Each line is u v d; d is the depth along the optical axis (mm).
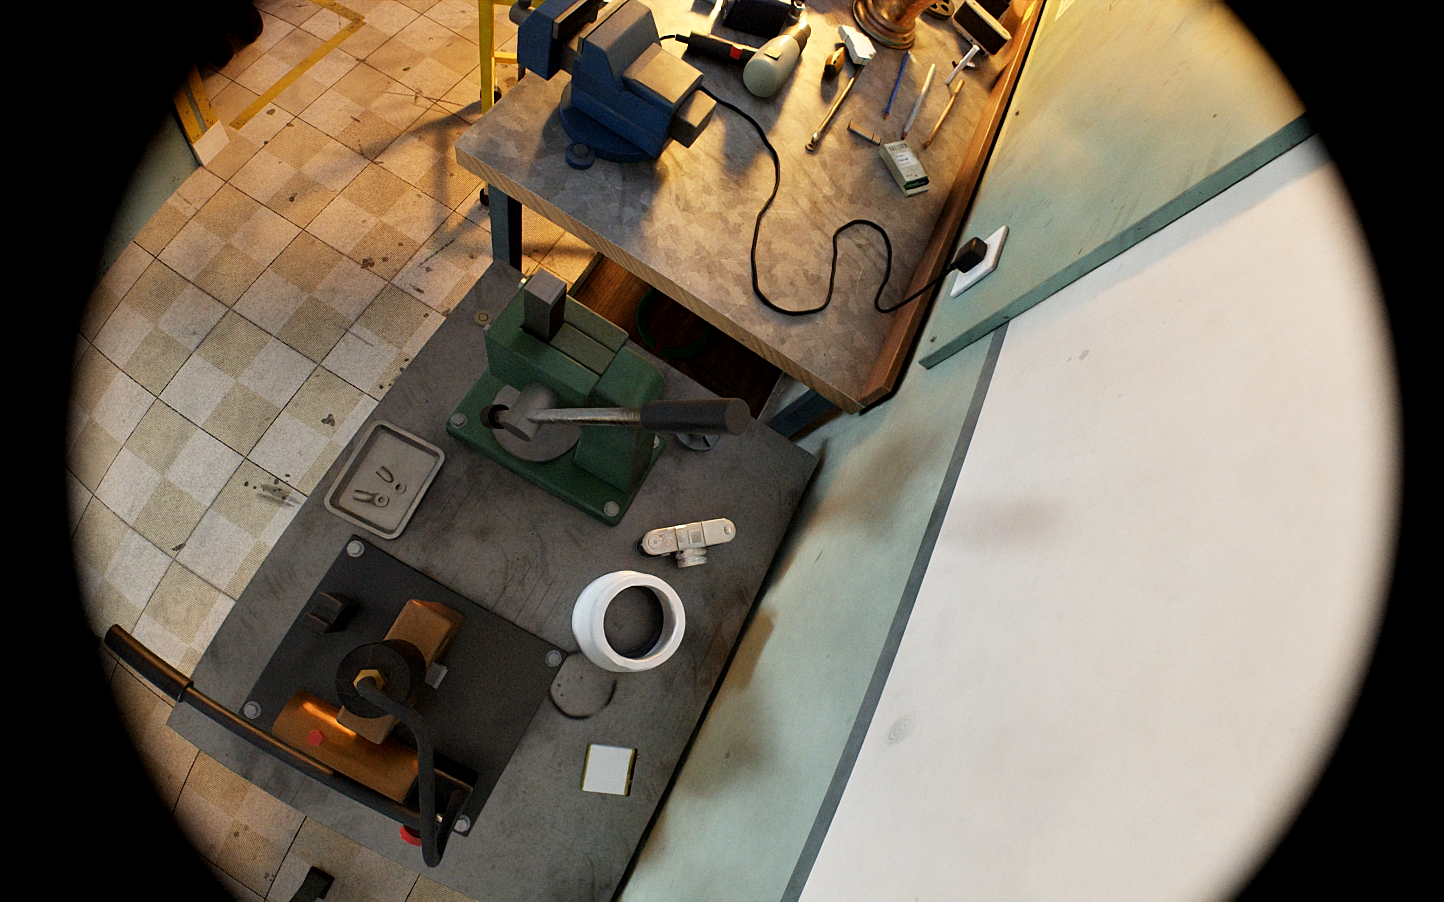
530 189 811
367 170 1630
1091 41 833
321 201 1564
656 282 873
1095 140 646
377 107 1686
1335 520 235
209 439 1334
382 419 767
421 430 781
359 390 1489
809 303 922
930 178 1091
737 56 954
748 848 536
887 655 520
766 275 908
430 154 1708
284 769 629
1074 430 456
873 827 409
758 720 675
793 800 519
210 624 1243
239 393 1383
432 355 809
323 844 1210
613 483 791
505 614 761
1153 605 310
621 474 734
